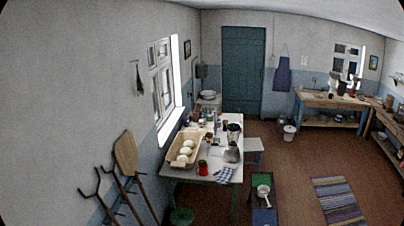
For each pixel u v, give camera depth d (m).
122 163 1.230
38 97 0.583
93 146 0.971
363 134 3.422
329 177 2.565
